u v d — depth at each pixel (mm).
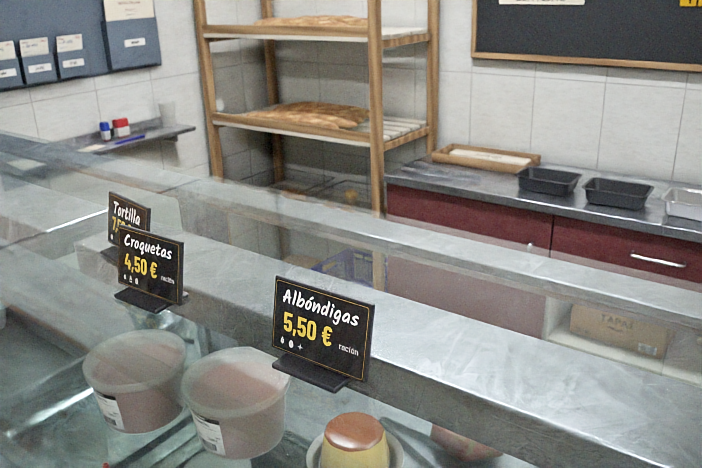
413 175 2176
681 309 539
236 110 2871
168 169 2630
